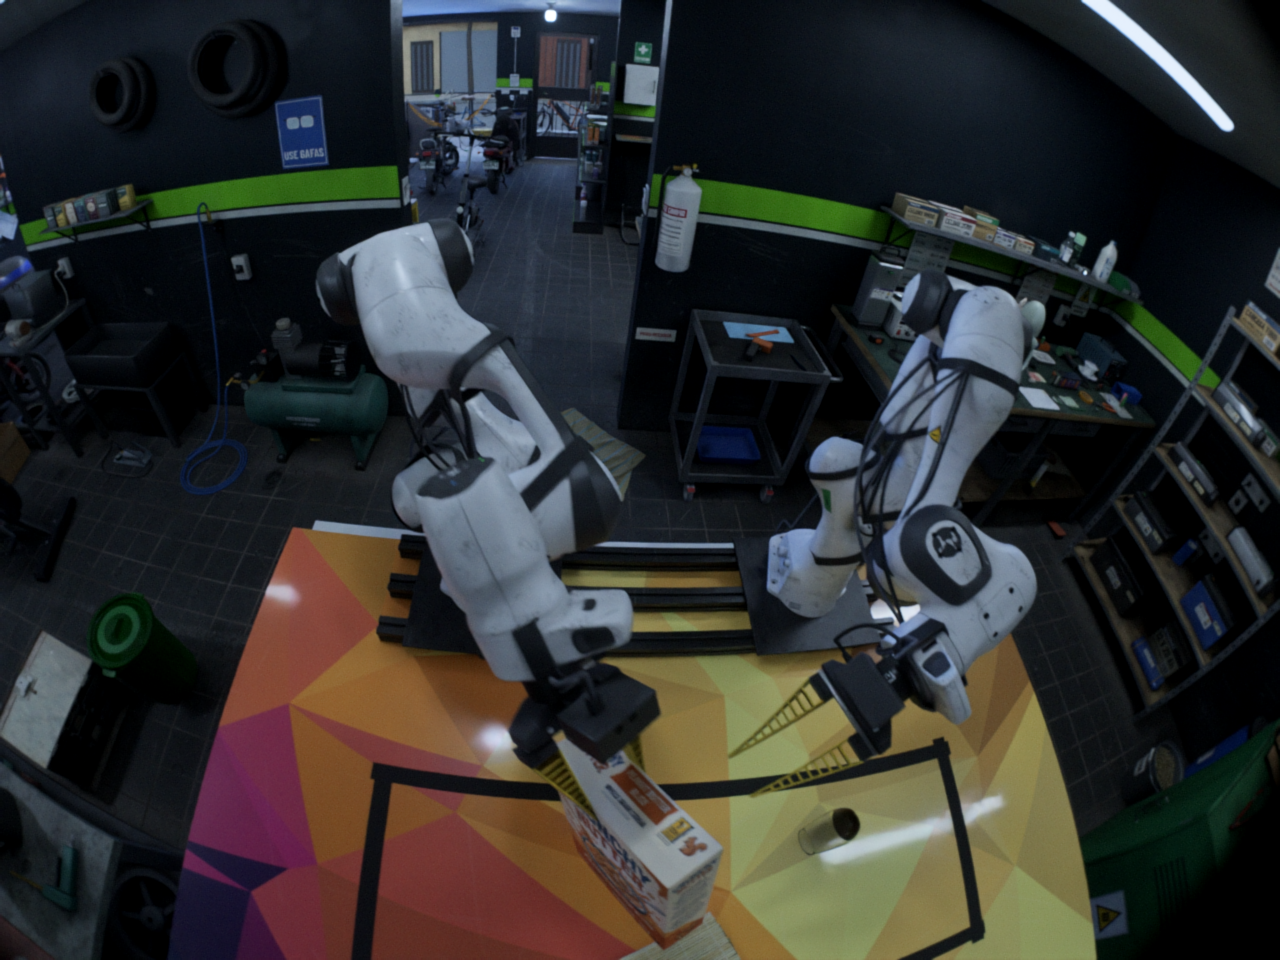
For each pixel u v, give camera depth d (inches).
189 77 54.96
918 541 16.85
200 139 66.42
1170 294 59.60
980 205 69.81
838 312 82.50
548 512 18.18
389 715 31.85
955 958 14.98
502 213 210.32
